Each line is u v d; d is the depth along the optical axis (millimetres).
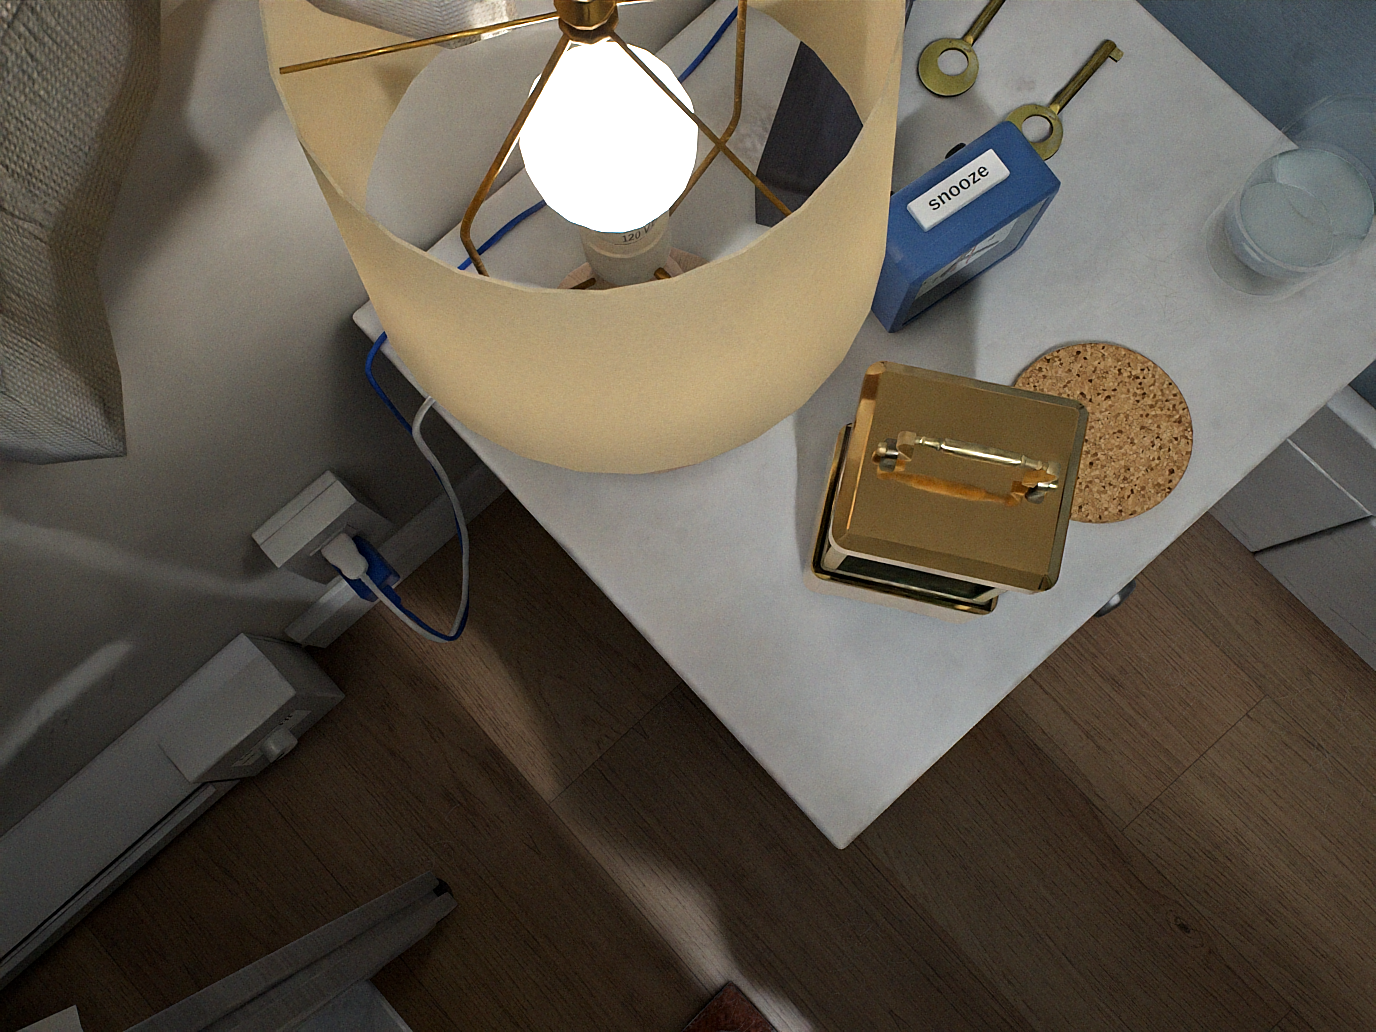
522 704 1288
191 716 1115
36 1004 1254
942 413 549
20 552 738
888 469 544
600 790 1273
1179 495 724
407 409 988
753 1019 1225
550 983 1244
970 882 1251
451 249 758
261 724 1117
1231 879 1247
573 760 1278
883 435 548
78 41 351
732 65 773
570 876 1260
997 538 539
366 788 1279
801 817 1264
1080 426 549
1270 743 1266
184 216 599
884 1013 1233
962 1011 1232
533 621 1302
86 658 926
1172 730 1270
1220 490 724
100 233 379
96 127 367
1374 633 1183
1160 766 1265
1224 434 729
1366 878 1245
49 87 346
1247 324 739
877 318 739
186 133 556
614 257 525
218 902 1264
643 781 1273
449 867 1264
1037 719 1275
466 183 770
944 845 1257
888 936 1244
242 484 878
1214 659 1280
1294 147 696
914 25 774
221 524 907
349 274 753
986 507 542
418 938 1165
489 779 1277
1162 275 745
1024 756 1269
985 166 657
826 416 736
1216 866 1249
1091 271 747
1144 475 720
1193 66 765
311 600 1195
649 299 362
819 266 405
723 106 769
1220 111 760
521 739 1283
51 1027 516
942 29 773
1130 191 754
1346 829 1252
